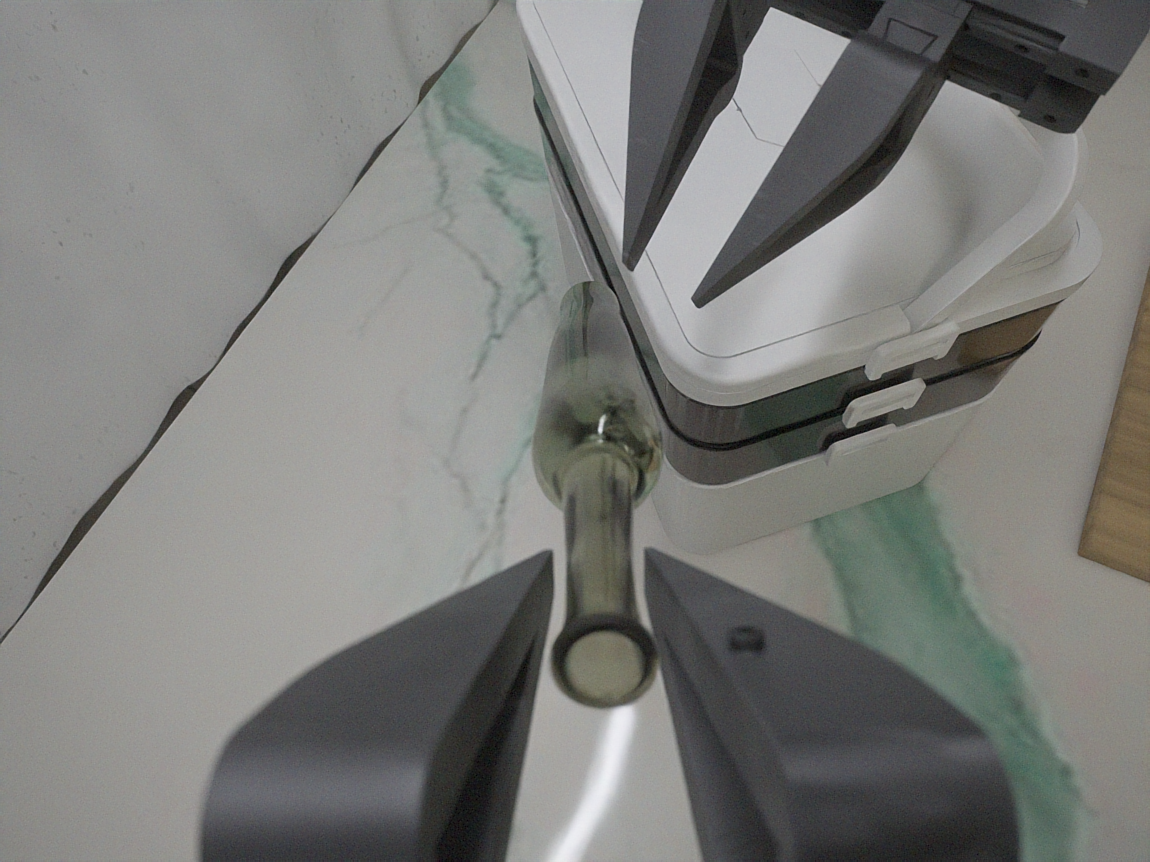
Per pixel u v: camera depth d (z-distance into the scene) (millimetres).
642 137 213
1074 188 306
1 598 613
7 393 563
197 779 565
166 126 595
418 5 808
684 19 201
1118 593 560
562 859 520
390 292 744
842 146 192
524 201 779
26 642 624
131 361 655
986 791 66
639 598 592
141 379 670
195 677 598
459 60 881
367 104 793
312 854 67
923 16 189
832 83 190
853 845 65
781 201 202
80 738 586
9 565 614
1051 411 626
